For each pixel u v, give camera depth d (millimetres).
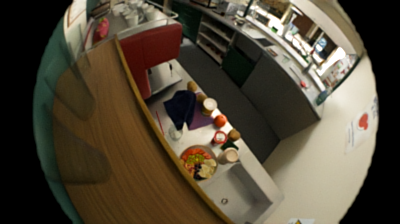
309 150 884
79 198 69
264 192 635
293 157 1069
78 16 174
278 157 1406
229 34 1945
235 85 2221
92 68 176
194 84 809
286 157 1214
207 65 2311
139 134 150
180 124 723
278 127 1818
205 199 120
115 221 81
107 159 122
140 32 365
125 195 108
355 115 399
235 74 2071
